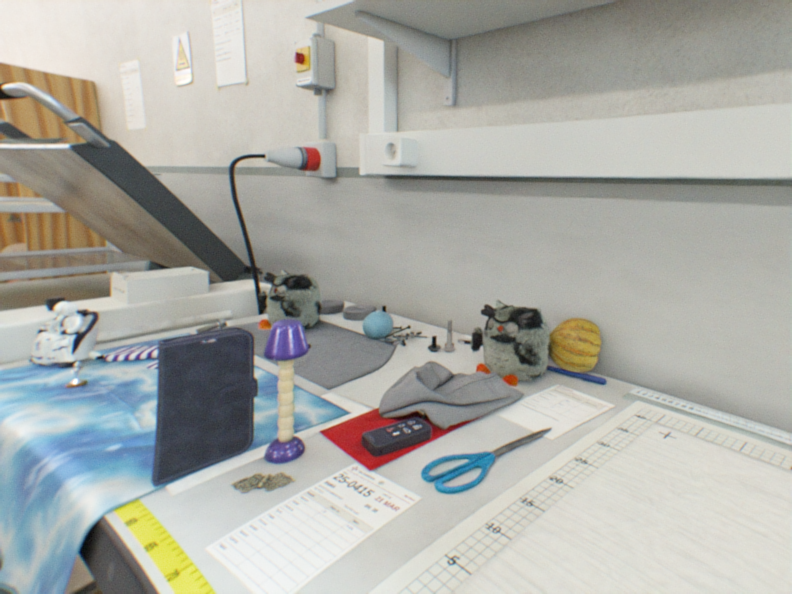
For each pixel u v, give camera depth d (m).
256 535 0.479
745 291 0.747
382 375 0.851
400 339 1.017
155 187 1.249
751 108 0.670
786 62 0.699
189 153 2.015
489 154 0.960
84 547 0.536
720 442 0.642
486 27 0.981
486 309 0.861
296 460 0.597
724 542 0.469
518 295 1.016
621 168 0.790
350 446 0.622
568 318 0.943
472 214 1.083
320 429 0.666
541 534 0.464
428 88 1.145
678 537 0.470
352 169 1.349
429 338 1.054
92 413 0.725
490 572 0.421
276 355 0.574
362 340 1.026
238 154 1.758
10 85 1.249
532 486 0.535
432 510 0.512
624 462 0.585
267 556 0.456
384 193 1.270
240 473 0.573
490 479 0.565
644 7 0.817
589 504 0.508
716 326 0.776
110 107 2.514
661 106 0.808
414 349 0.984
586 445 0.621
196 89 1.930
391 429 0.635
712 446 0.629
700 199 0.778
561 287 0.949
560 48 0.919
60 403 0.763
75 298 1.519
